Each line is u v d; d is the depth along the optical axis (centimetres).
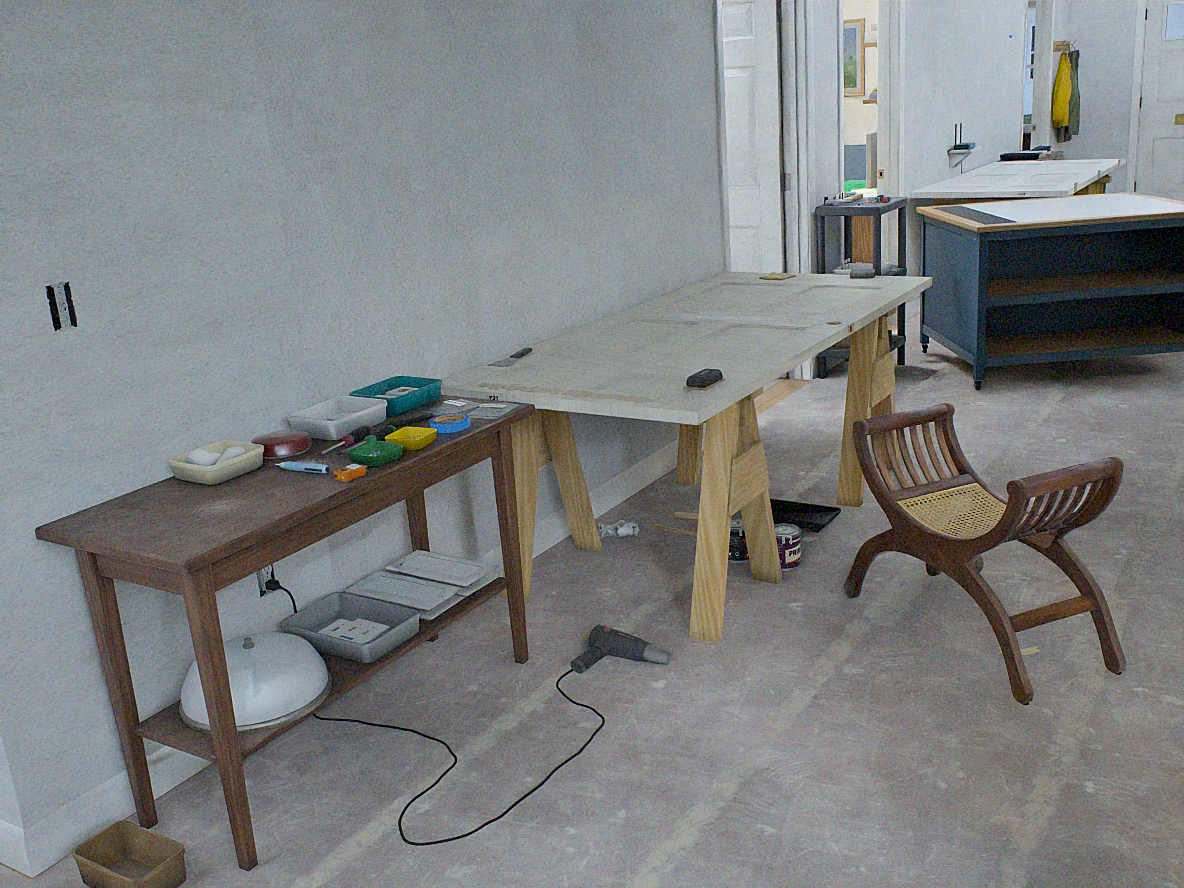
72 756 264.1
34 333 246.3
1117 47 1062.6
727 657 331.7
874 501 441.8
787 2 570.1
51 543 254.5
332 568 328.9
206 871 254.7
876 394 437.2
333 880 248.7
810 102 580.8
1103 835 245.6
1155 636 326.4
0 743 249.9
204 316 283.0
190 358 280.7
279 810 274.9
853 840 249.7
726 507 338.1
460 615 312.0
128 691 262.0
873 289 451.8
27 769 254.9
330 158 312.8
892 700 303.3
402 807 272.7
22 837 255.2
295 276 306.5
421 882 246.1
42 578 253.5
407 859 253.9
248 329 294.9
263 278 297.4
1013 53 913.4
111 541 237.5
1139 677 305.8
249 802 278.9
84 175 252.5
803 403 577.1
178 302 276.2
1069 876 234.1
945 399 566.8
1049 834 247.1
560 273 410.9
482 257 372.6
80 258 253.6
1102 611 307.7
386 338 338.4
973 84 827.3
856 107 999.4
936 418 350.4
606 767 282.7
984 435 509.3
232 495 260.4
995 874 236.3
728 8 583.8
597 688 319.9
